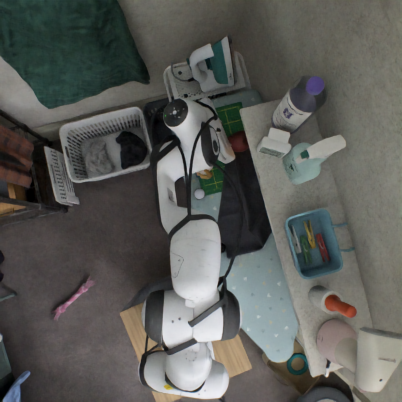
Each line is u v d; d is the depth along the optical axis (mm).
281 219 943
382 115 662
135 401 2067
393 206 705
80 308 2109
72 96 1503
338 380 2080
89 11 992
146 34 1368
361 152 779
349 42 701
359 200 845
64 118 1958
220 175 1303
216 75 1258
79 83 1440
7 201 1445
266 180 951
